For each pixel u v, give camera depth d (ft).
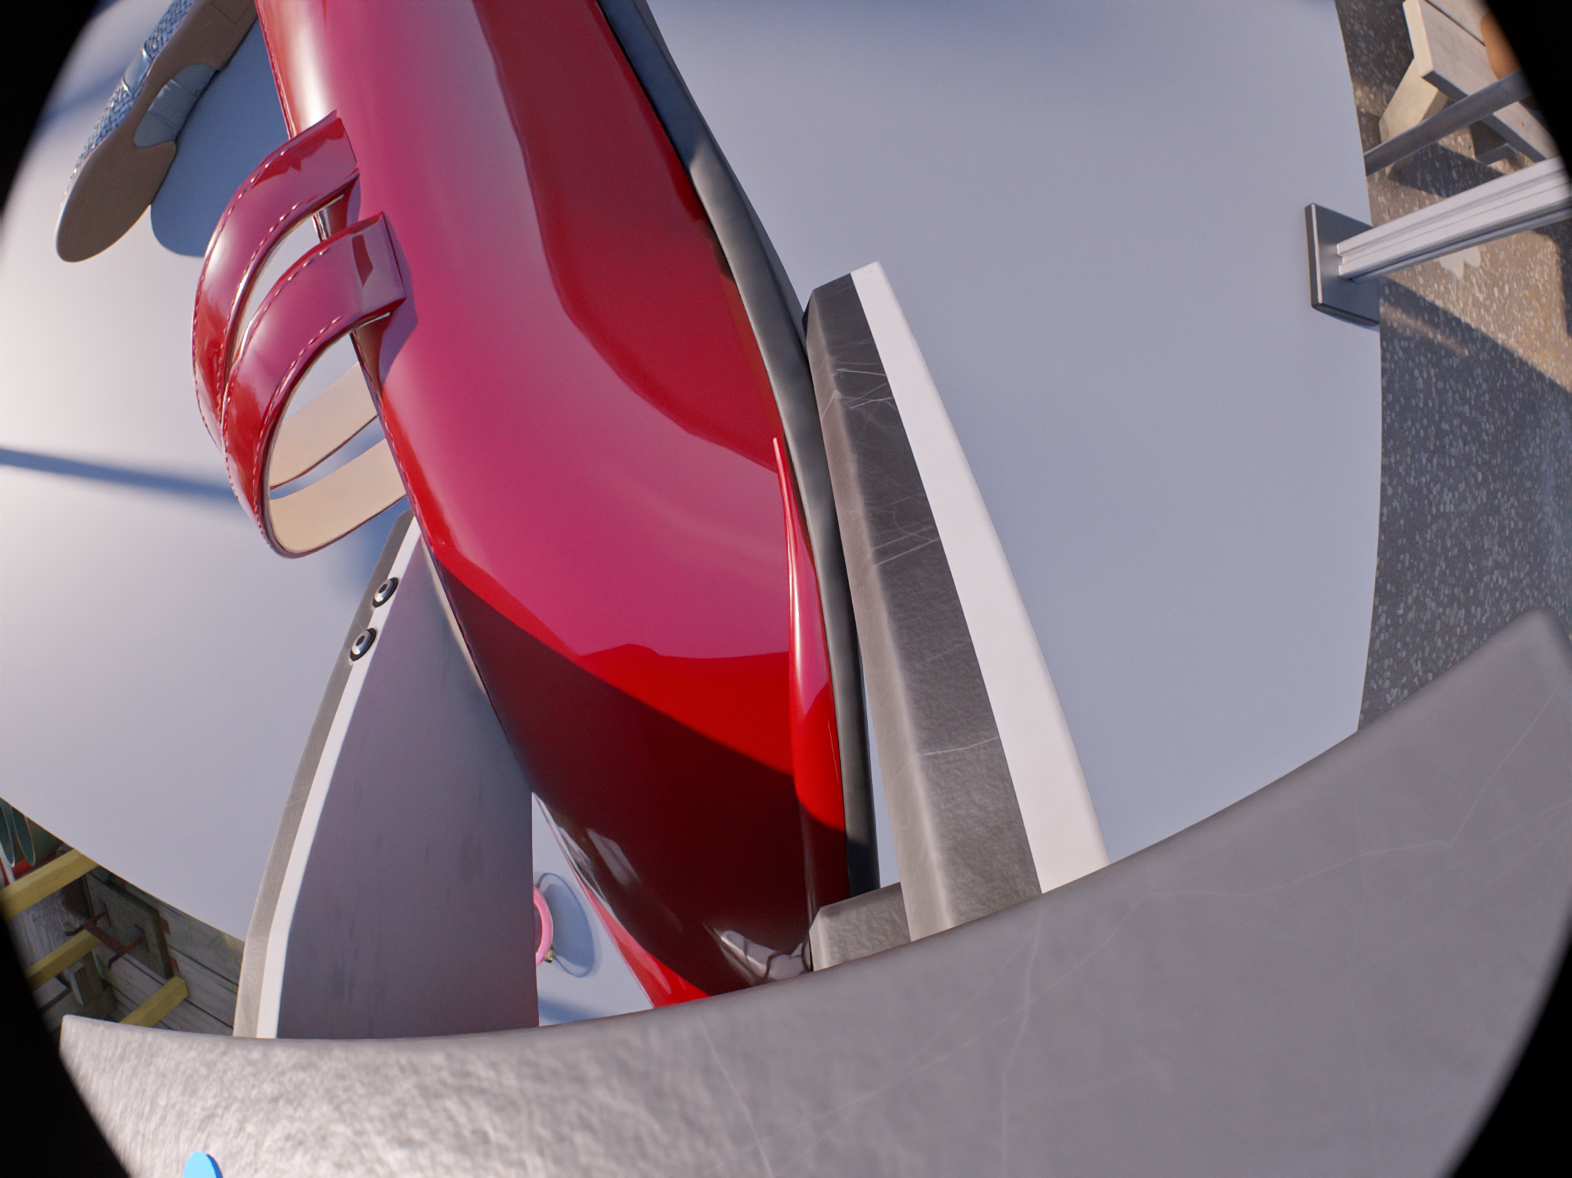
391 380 0.231
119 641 1.396
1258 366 1.267
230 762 1.403
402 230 0.222
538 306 0.230
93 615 1.395
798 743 0.218
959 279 1.278
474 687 0.253
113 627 1.394
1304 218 1.236
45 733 1.441
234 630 1.375
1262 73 1.211
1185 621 1.312
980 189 1.262
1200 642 1.314
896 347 0.192
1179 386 1.278
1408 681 3.649
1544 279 3.347
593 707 0.233
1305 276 1.246
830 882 0.222
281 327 0.216
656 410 0.231
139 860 1.450
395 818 0.193
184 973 4.127
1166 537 1.301
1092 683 1.326
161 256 1.312
